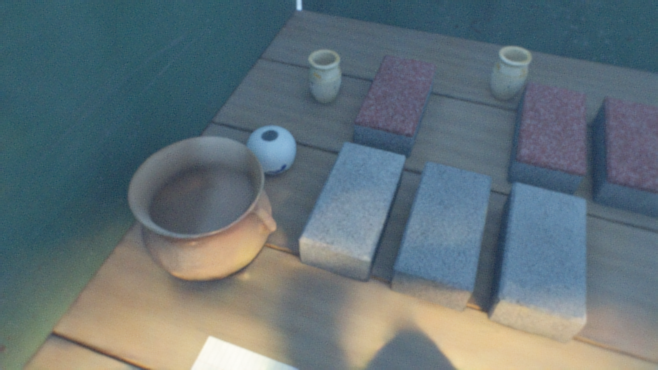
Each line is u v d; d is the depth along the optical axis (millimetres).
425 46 1028
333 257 636
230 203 705
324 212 661
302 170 794
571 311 563
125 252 692
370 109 802
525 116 788
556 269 600
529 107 803
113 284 658
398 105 809
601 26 938
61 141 547
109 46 582
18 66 472
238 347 598
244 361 586
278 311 630
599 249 690
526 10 964
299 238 637
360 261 621
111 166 640
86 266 643
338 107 899
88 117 578
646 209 719
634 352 591
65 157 559
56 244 580
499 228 715
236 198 701
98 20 555
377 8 1070
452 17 1027
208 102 844
